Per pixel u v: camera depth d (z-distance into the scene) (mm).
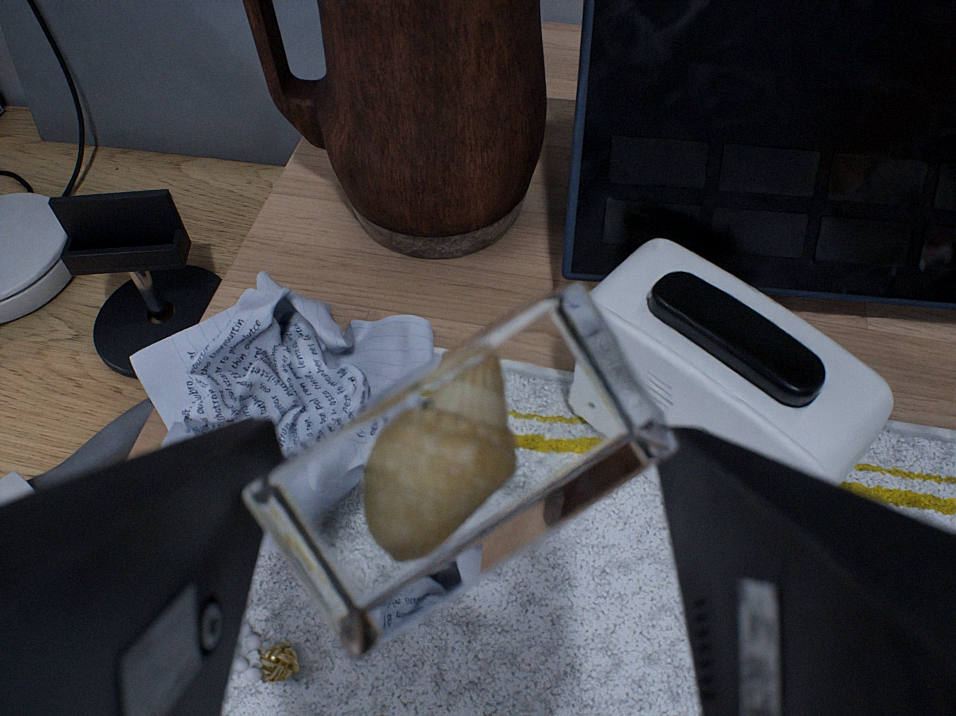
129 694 72
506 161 392
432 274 444
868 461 361
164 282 628
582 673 305
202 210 701
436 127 364
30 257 618
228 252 667
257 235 466
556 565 333
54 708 59
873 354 404
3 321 615
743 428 274
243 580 111
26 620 55
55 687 59
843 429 264
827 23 336
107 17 660
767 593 79
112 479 86
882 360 402
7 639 53
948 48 333
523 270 444
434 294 434
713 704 96
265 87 679
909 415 380
